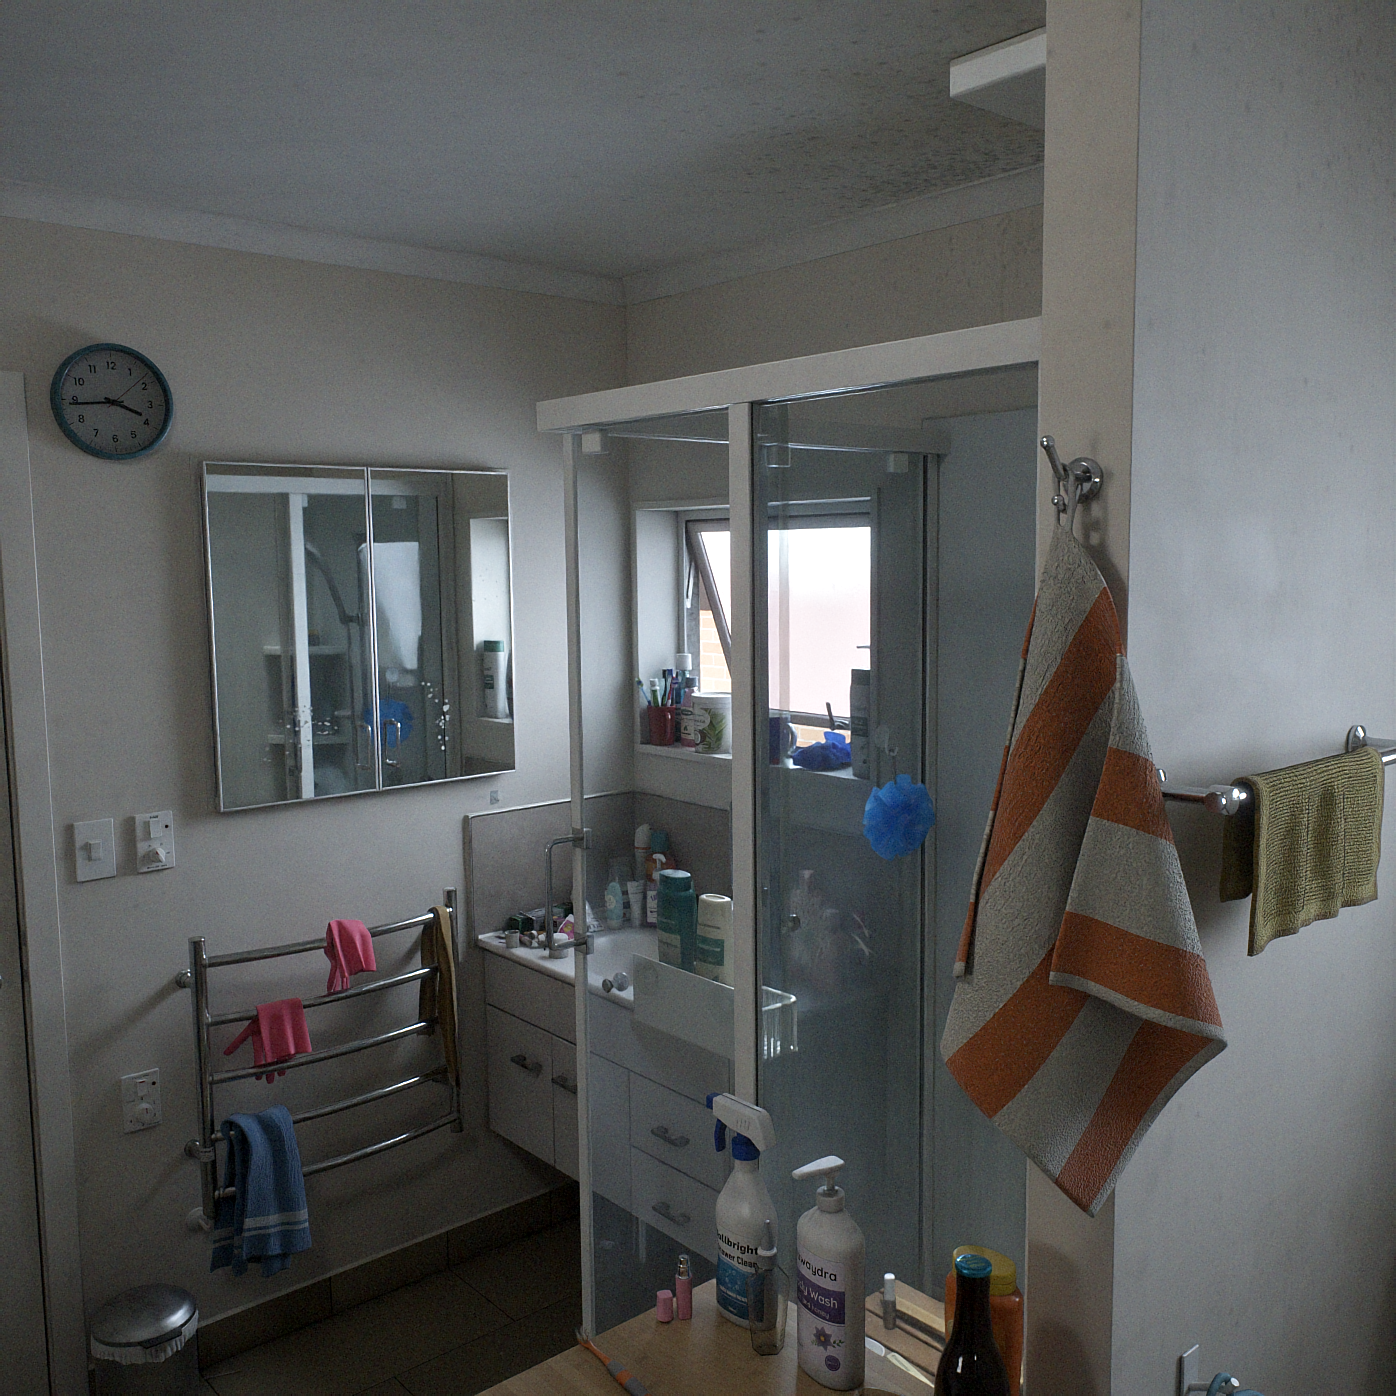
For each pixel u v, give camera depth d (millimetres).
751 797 1720
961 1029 1238
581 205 2581
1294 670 1456
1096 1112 1253
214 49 1773
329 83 1904
